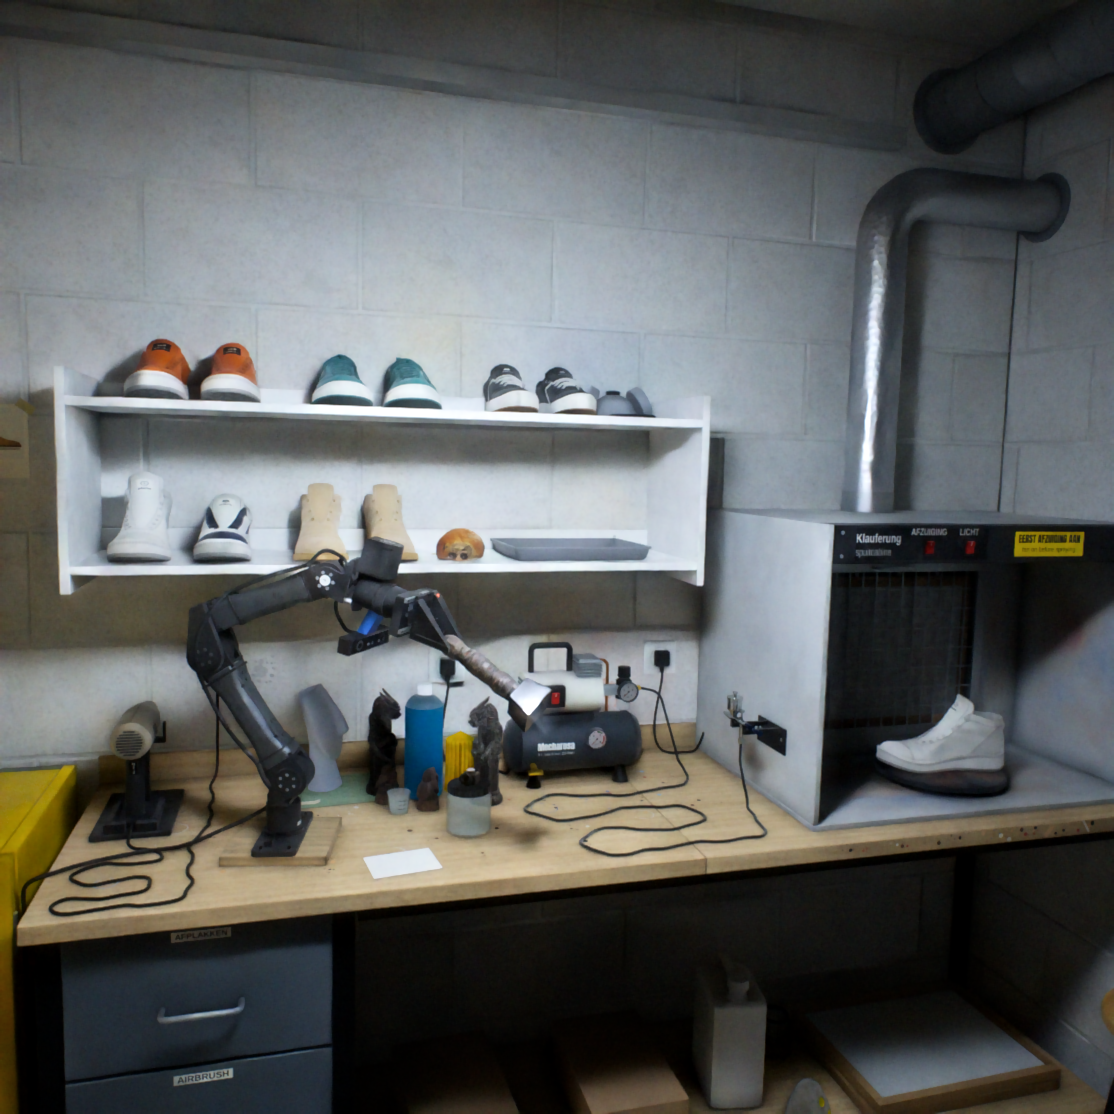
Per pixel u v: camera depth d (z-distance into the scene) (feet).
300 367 6.665
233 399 5.753
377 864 5.361
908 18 7.408
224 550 5.687
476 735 7.250
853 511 7.581
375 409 5.843
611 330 7.272
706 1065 6.917
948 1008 7.950
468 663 5.157
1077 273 7.555
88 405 5.404
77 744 6.520
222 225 6.433
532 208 6.999
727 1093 6.829
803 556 6.101
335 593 5.324
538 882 5.298
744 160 7.413
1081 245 7.531
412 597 5.222
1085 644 7.200
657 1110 6.321
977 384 8.213
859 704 7.528
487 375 7.035
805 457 7.830
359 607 5.500
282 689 6.862
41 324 6.195
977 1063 7.223
